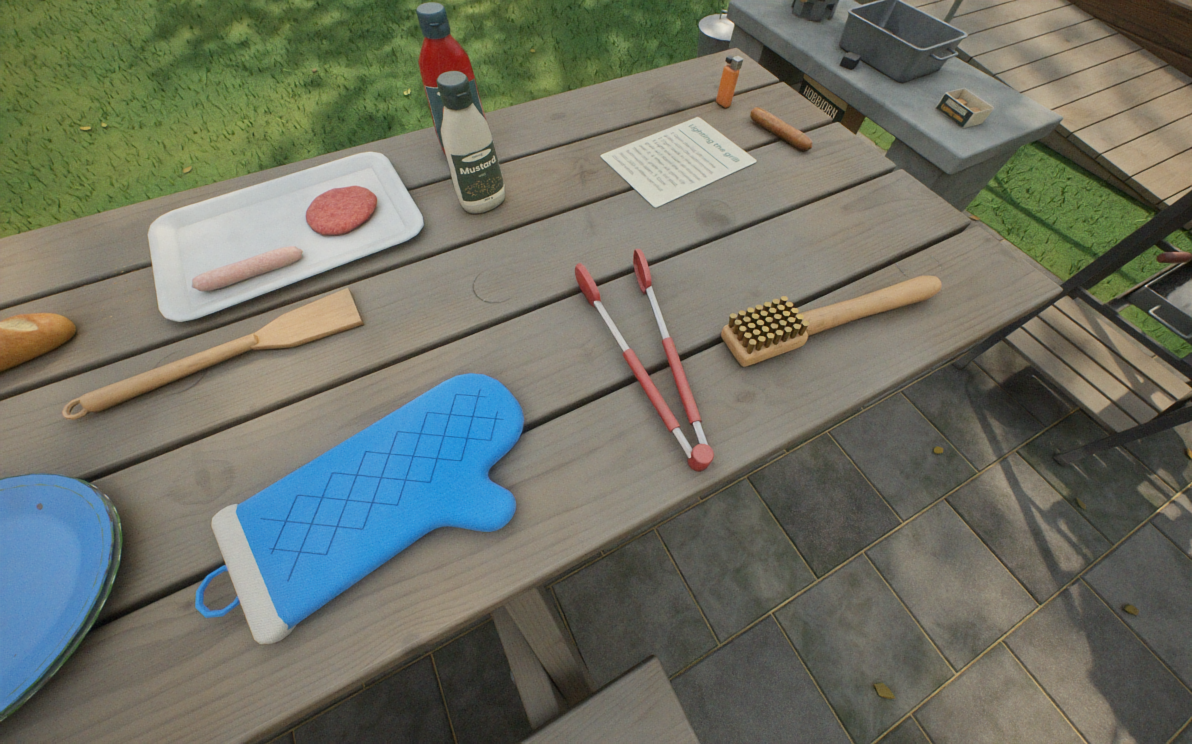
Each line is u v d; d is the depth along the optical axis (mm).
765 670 988
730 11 1688
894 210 656
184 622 375
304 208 630
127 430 461
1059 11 2368
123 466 449
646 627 1027
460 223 626
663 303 559
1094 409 1156
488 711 943
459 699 953
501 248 603
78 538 394
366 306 549
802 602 1059
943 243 623
